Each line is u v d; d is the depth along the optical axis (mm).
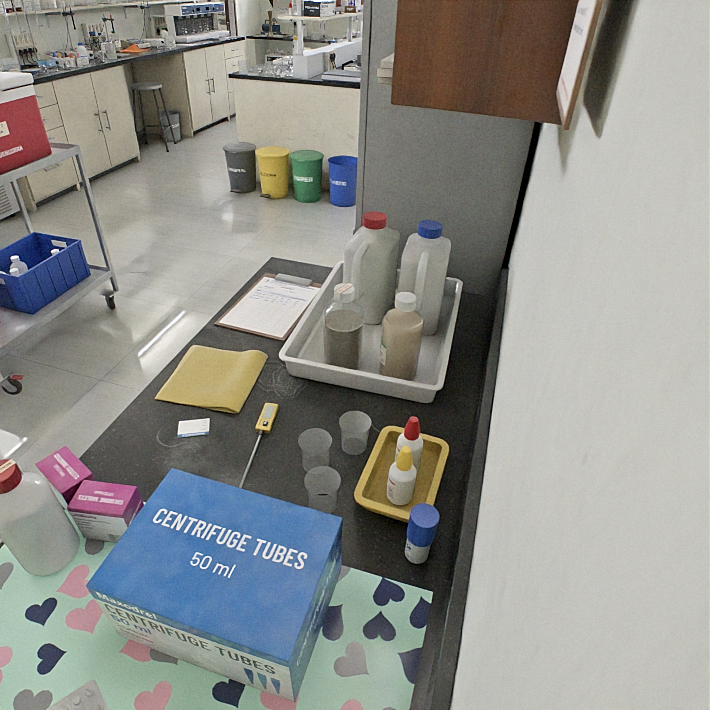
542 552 249
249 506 558
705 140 149
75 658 525
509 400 559
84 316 2608
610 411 192
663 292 162
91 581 478
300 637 460
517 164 1055
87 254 3162
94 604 575
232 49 5697
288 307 1100
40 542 561
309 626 493
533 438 352
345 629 569
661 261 169
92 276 2512
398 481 673
